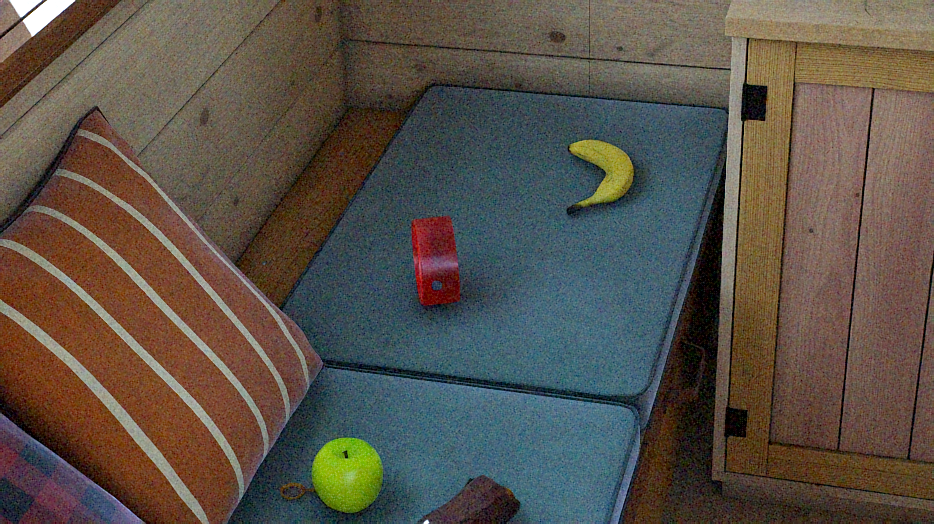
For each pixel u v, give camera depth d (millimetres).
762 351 2247
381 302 2097
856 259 2188
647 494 2135
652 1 2488
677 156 2393
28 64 1645
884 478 2303
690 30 2496
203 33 2139
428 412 1897
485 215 2279
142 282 1721
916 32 1939
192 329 1742
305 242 2362
